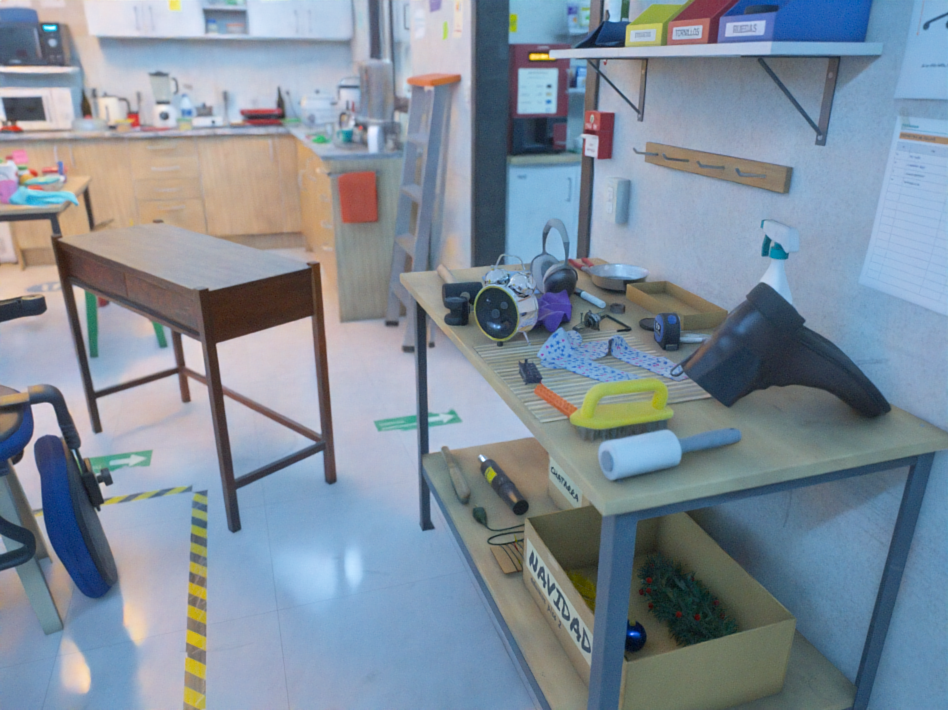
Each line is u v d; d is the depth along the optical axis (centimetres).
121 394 317.6
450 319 159.0
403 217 379.2
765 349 115.1
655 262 191.6
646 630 150.0
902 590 128.2
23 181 370.2
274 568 208.3
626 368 136.7
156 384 327.5
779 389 128.6
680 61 171.4
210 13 533.3
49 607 182.6
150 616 190.1
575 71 379.8
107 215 510.2
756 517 164.2
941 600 121.0
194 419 295.4
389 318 396.5
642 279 181.4
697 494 100.2
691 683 126.8
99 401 311.0
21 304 167.0
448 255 376.6
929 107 112.9
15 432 168.3
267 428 288.2
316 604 194.4
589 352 143.4
